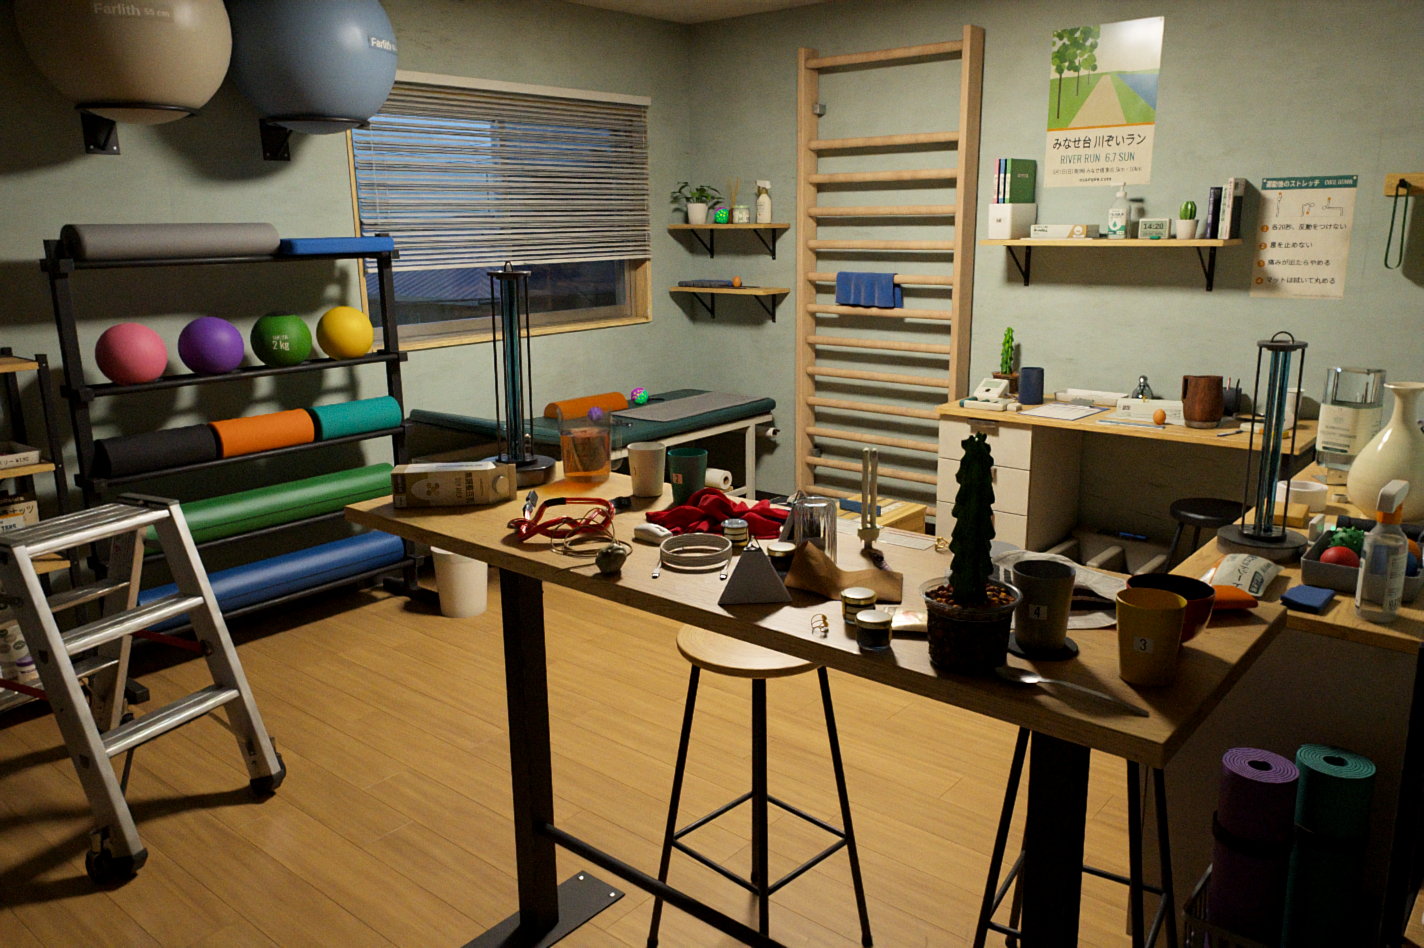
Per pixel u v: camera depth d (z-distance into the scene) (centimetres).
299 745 310.9
